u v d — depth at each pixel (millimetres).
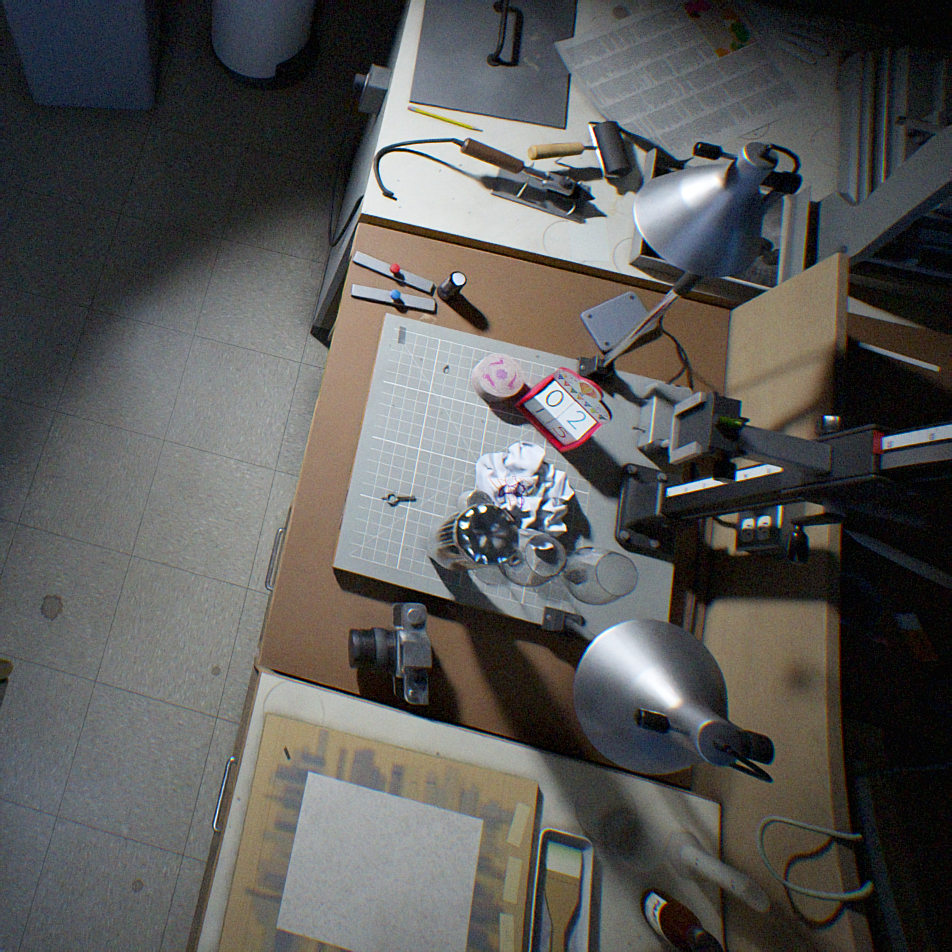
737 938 1165
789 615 1187
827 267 1301
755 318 1464
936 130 1417
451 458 1442
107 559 2189
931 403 1393
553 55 1719
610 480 1428
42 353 2365
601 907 1189
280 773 1236
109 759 2042
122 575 2176
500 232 1604
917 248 1449
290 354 2359
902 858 1189
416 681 1266
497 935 1169
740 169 1017
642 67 1714
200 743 2052
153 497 2237
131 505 2231
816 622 1134
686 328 1541
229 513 2223
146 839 1987
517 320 1548
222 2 2393
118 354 2363
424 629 1296
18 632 2135
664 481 1415
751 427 967
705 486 1218
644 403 1456
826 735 1078
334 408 1499
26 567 2184
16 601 2158
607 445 1447
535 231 1604
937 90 1531
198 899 1847
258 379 2337
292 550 1423
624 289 1566
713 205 1051
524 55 1720
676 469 1433
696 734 812
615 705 904
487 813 1216
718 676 921
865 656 1272
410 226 1621
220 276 2435
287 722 1257
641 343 1533
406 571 1384
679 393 1428
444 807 1219
